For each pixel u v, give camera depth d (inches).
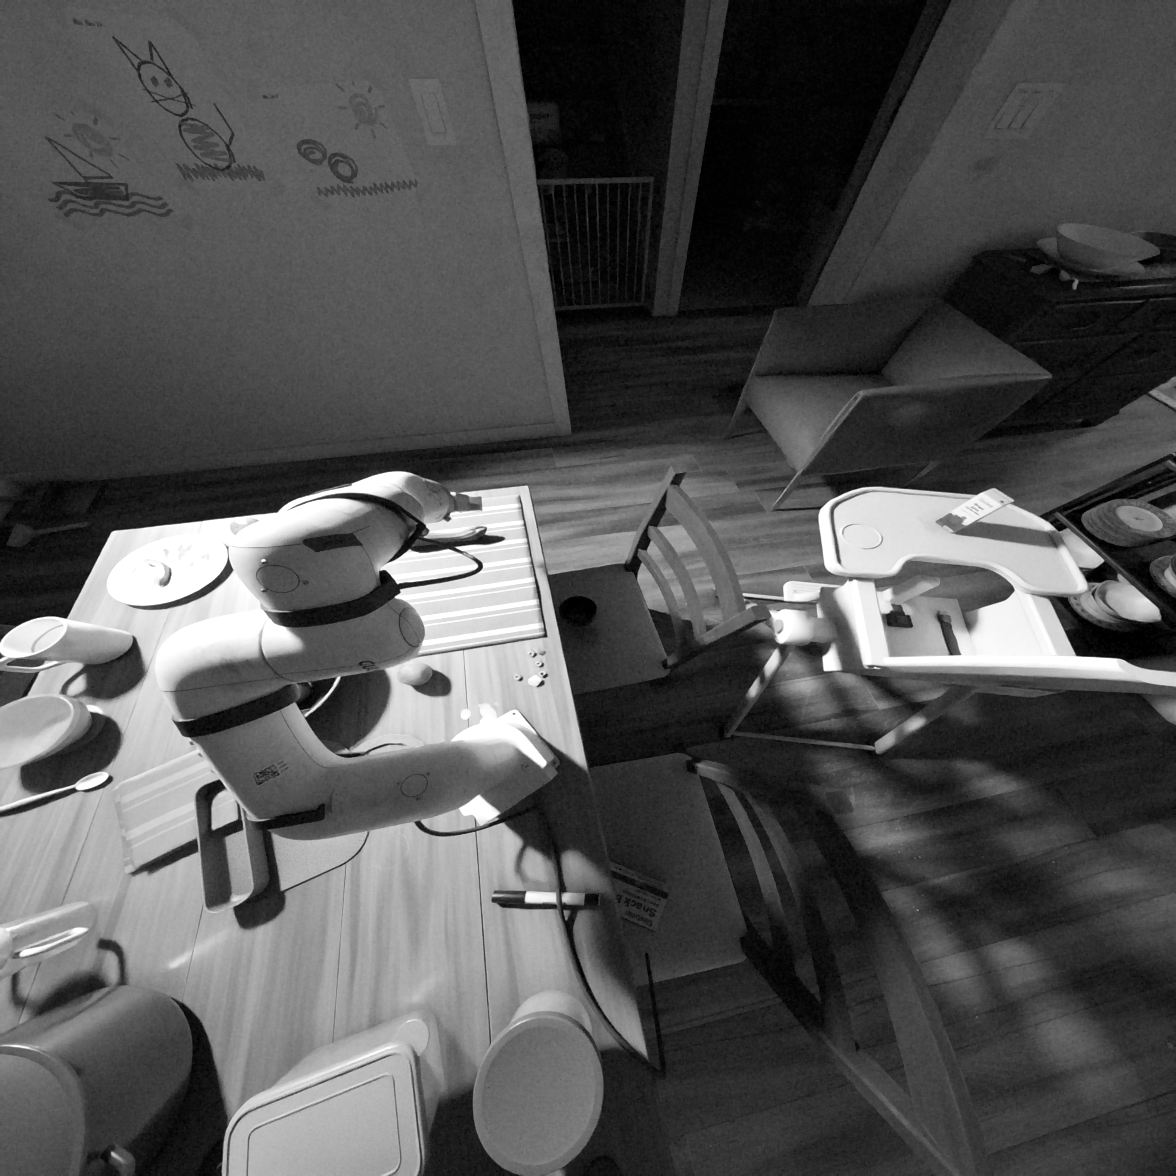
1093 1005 37.97
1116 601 56.83
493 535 31.49
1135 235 57.07
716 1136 33.21
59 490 69.42
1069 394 73.35
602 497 71.84
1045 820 46.16
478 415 72.48
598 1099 14.55
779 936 22.69
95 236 41.17
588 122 96.63
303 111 35.74
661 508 30.63
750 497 72.73
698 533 26.88
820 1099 34.42
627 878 26.55
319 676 11.17
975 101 42.74
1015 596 31.64
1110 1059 36.11
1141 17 39.23
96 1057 14.21
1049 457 80.75
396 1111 14.04
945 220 54.25
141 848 19.84
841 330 57.44
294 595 9.41
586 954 18.54
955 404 49.43
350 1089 14.30
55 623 23.79
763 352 61.38
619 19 83.72
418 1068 14.71
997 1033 36.82
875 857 43.85
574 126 96.86
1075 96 44.12
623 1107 16.11
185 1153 15.24
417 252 47.30
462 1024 17.24
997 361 51.07
